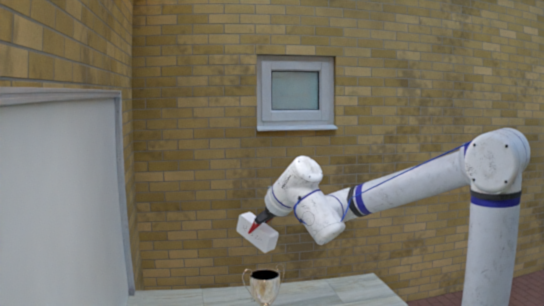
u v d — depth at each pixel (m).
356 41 3.270
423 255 3.649
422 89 3.427
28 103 0.799
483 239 0.924
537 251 3.956
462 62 3.467
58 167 1.021
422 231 3.610
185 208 3.210
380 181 1.295
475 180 0.914
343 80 3.294
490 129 3.611
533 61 3.623
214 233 3.276
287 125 3.315
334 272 3.505
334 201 1.329
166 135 3.112
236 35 3.102
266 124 3.284
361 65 3.304
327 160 3.358
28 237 0.769
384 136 3.419
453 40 3.424
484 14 3.452
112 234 1.756
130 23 2.850
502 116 3.621
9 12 0.771
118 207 1.964
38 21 0.972
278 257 3.396
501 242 0.901
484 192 0.913
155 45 3.006
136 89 3.026
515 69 3.589
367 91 3.341
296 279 3.452
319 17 3.193
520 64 3.594
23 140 0.771
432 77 3.430
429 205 3.587
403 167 3.488
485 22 3.464
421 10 3.334
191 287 3.302
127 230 2.022
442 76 3.447
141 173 3.115
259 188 3.291
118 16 2.308
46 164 0.921
